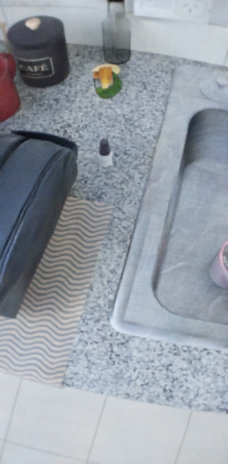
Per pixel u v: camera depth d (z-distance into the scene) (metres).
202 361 0.457
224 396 0.439
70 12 0.573
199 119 0.616
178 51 0.625
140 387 0.447
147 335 0.467
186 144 0.653
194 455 1.165
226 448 1.170
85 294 0.489
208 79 0.605
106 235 0.517
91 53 0.642
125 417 1.226
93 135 0.574
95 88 0.590
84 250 0.509
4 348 0.462
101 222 0.523
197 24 0.548
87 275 0.498
